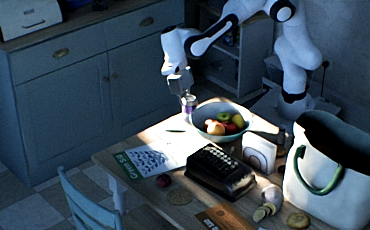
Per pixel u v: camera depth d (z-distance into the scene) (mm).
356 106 4238
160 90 4109
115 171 2685
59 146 3738
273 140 2896
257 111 3292
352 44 4079
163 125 2959
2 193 3706
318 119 2542
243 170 2609
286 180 2548
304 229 2450
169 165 2721
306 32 2965
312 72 4432
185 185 2630
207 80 4776
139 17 3698
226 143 2866
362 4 3895
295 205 2556
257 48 4472
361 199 2350
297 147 2361
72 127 3741
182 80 2847
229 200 2558
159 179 2585
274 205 2477
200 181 2628
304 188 2479
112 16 3583
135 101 4000
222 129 2781
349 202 2381
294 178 2493
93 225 2453
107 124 3915
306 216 2489
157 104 4150
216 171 2605
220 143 2864
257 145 2666
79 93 3660
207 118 2950
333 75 4303
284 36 3106
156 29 3833
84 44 3515
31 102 3454
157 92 4099
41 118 3552
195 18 4631
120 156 2758
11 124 3547
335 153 2580
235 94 4626
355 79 4178
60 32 3366
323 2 4111
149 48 3875
